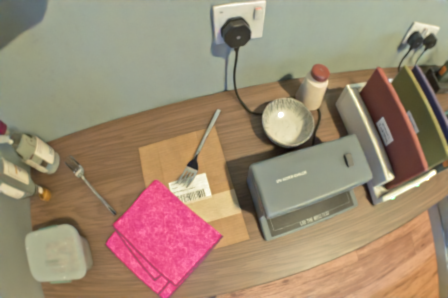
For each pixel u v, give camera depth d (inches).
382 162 16.02
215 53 17.51
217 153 19.83
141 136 20.68
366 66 23.09
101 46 13.54
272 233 17.11
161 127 20.94
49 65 12.91
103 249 17.21
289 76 22.49
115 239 17.32
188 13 13.40
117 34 13.16
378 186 17.53
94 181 19.27
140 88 18.86
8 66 10.85
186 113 21.37
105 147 20.38
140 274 16.41
